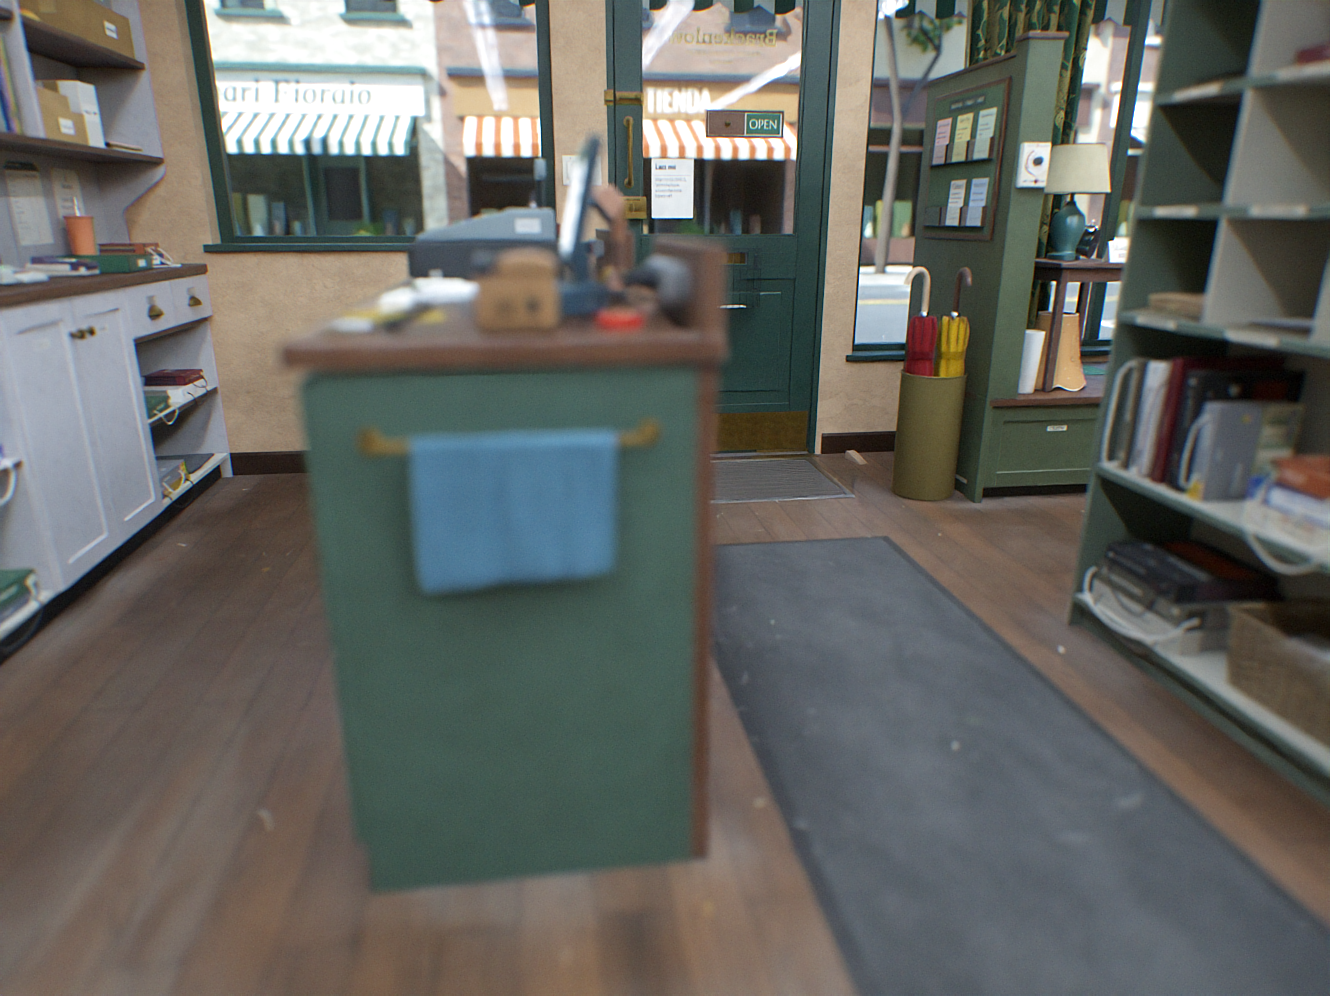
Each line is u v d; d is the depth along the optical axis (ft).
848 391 13.642
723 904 4.761
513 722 4.633
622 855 4.997
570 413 4.165
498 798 4.763
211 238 11.699
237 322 12.062
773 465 13.133
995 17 11.736
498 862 4.891
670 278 4.353
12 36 8.171
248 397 12.388
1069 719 6.495
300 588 8.803
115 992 4.221
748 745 6.194
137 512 9.447
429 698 4.520
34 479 7.600
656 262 4.723
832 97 12.269
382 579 4.286
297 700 6.763
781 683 6.988
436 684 4.501
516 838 4.859
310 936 4.547
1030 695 6.820
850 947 4.467
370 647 4.386
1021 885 4.879
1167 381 6.730
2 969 4.350
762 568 9.280
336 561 4.225
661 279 4.544
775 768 5.913
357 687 4.443
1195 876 4.951
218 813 5.483
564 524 4.132
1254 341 5.821
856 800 5.586
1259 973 4.318
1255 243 6.137
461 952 4.448
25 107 8.357
